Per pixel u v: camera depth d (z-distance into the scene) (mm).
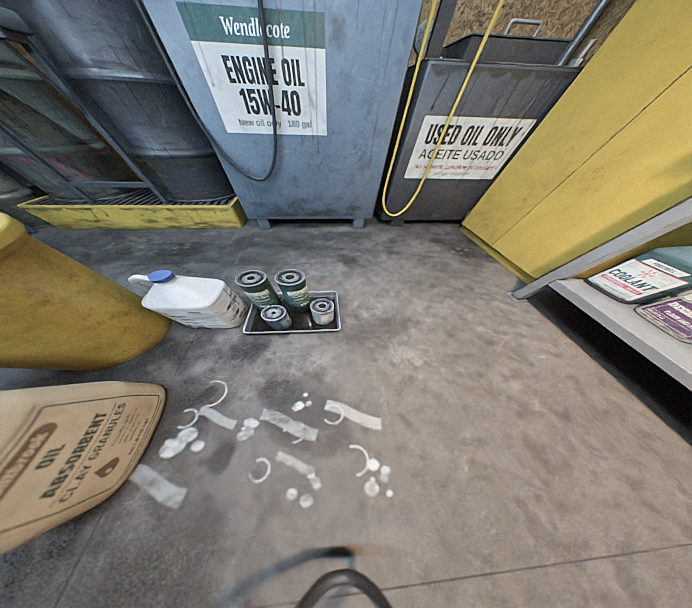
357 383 608
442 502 426
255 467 459
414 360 670
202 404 553
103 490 383
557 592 349
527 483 452
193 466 457
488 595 345
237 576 352
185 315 607
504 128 924
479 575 360
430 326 780
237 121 818
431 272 1048
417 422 535
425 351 697
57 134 961
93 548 370
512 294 918
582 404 581
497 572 362
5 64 792
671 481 461
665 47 553
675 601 346
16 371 606
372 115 827
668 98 554
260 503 418
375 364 656
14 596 332
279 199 1160
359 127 863
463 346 716
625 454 497
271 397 572
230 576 352
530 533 398
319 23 611
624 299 641
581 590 351
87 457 357
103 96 788
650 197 595
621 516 418
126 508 407
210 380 602
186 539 380
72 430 345
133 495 421
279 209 1223
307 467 462
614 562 374
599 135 692
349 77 722
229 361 649
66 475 329
